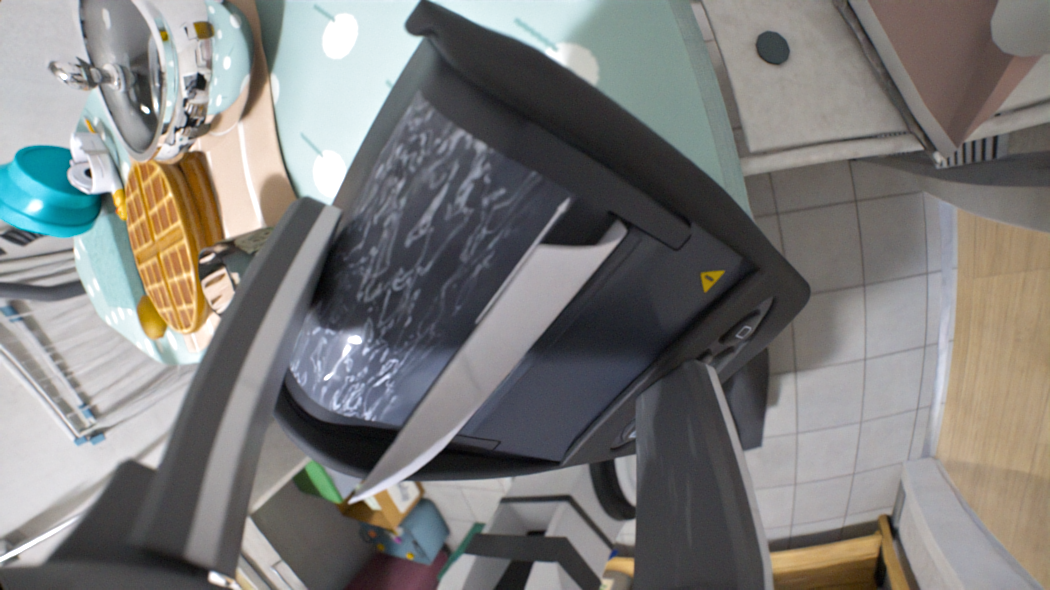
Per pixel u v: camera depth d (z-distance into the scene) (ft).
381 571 5.882
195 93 0.624
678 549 0.262
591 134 0.184
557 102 0.176
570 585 1.322
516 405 0.336
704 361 0.384
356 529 6.545
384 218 0.225
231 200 0.983
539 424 0.362
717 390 0.323
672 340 0.341
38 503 2.966
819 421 3.556
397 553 6.053
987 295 2.506
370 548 6.683
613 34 0.555
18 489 2.896
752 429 3.240
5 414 2.892
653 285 0.294
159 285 1.110
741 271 0.312
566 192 0.229
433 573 5.908
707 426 0.292
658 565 0.270
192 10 0.570
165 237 1.004
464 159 0.206
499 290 0.257
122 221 1.386
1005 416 2.736
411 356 0.273
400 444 0.214
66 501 3.092
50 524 3.002
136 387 3.860
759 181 3.092
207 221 0.985
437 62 0.206
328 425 0.294
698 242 0.280
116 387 3.627
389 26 0.663
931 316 2.788
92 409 3.365
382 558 6.186
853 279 3.035
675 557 0.261
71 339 3.296
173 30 0.555
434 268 0.236
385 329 0.254
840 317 3.183
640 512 0.309
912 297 2.832
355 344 0.258
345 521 6.398
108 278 1.740
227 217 1.013
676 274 0.293
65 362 3.230
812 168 2.886
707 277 0.303
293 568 5.256
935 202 2.489
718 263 0.299
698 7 2.743
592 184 0.231
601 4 0.542
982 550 2.298
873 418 3.314
